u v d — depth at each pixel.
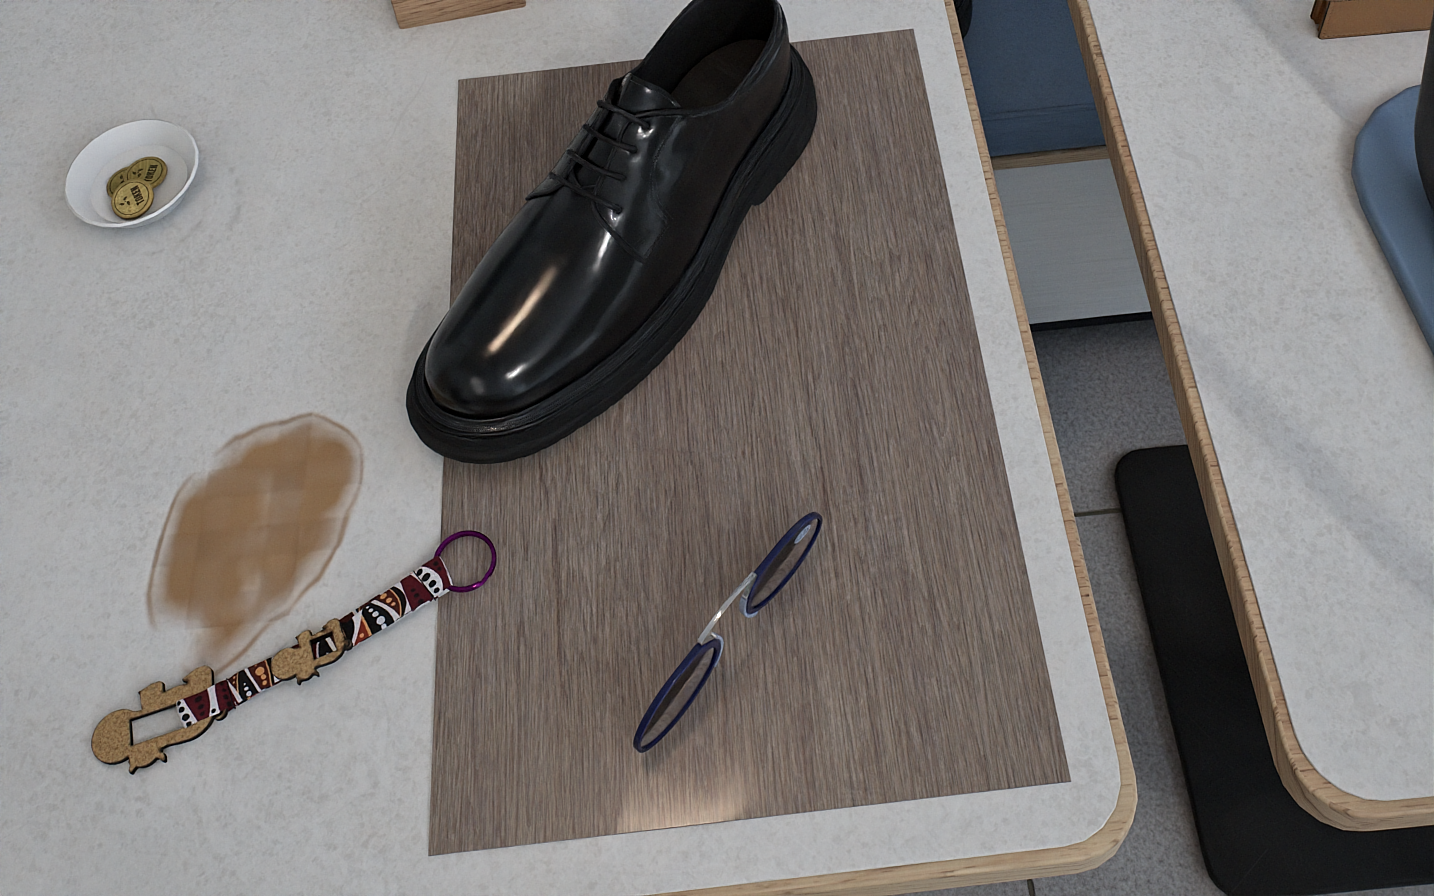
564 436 0.777
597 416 0.787
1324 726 0.676
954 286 0.827
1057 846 0.653
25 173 0.919
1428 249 0.810
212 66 0.963
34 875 0.672
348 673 0.719
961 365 0.797
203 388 0.819
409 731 0.700
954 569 0.730
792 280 0.836
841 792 0.671
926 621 0.715
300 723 0.706
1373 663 0.691
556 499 0.765
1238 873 1.290
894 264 0.838
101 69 0.967
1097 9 0.945
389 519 0.766
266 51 0.968
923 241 0.846
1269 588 0.715
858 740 0.684
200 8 0.995
